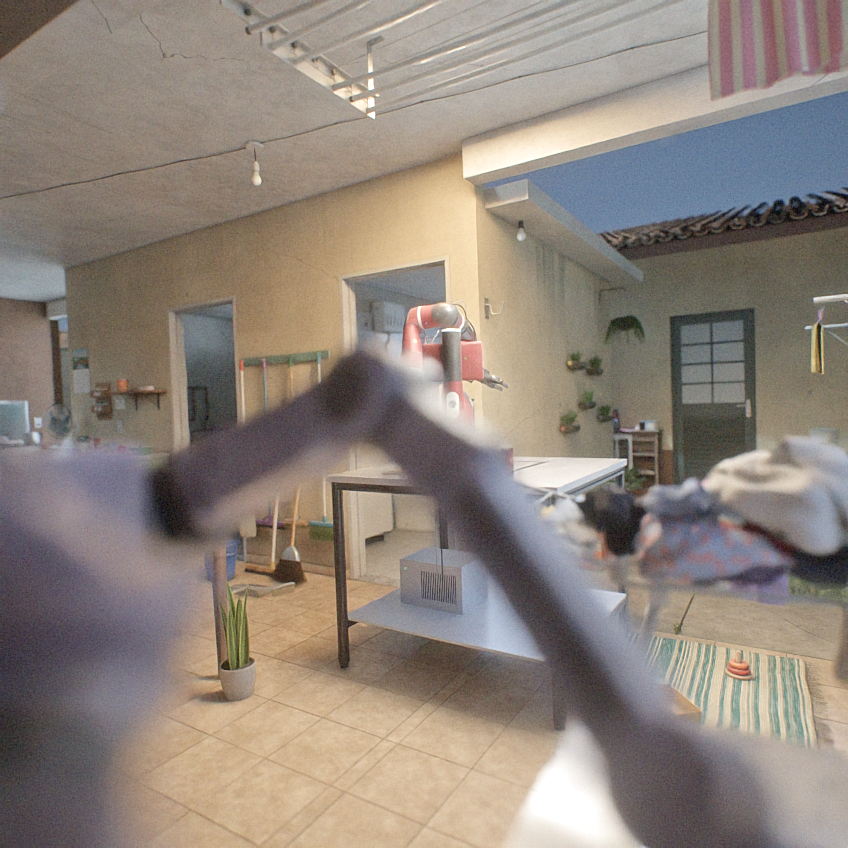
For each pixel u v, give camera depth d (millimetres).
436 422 425
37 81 2376
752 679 2459
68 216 4360
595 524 1228
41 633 187
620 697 312
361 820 1722
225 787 1894
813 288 6132
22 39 2125
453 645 2928
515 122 3131
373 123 3085
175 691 221
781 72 1619
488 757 2002
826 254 6059
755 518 1045
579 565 382
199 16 2196
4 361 7216
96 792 154
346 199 3960
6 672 172
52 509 204
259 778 1934
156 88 2675
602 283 5821
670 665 2612
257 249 4438
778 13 1615
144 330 5252
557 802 679
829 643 2796
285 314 4314
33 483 208
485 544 376
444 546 3491
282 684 2582
